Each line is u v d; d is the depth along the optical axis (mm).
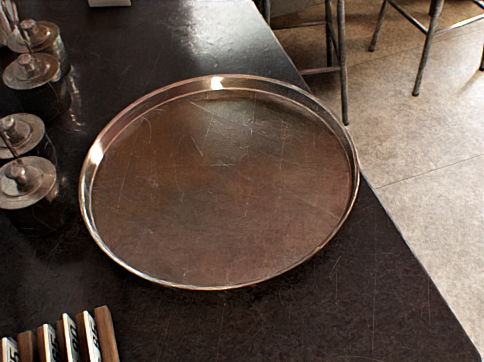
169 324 506
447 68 2043
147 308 518
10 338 480
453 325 485
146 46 786
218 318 506
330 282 521
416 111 1909
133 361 486
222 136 657
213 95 706
